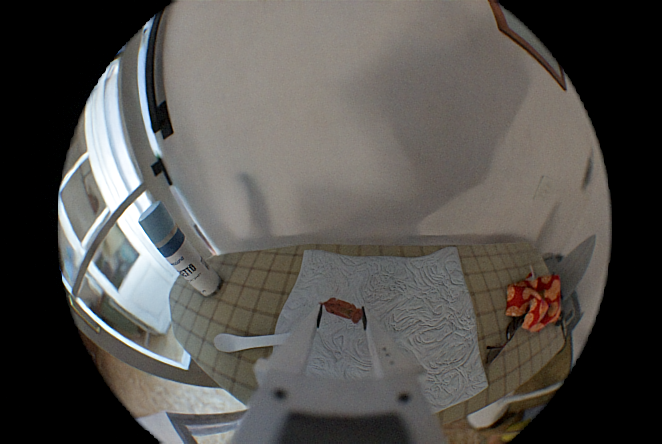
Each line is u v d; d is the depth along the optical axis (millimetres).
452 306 229
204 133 263
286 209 388
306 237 446
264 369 71
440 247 328
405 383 53
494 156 224
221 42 129
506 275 240
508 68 88
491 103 159
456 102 184
